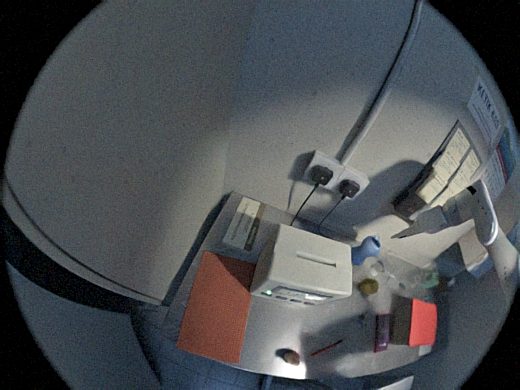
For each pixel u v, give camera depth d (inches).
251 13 6.72
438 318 17.11
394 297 19.52
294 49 9.33
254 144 18.01
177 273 17.57
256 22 7.75
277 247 11.71
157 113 6.45
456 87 4.16
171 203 11.82
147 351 26.89
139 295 9.94
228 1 4.10
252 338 13.70
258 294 15.42
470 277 15.99
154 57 3.97
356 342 14.65
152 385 17.07
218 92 10.99
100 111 3.21
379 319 16.55
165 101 6.51
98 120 3.34
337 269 11.64
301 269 11.04
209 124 12.43
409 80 7.29
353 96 10.95
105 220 5.54
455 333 11.66
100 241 5.38
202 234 22.86
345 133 13.87
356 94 10.70
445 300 20.34
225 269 17.49
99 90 2.61
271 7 6.25
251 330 14.22
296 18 6.83
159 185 9.45
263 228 22.11
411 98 8.42
